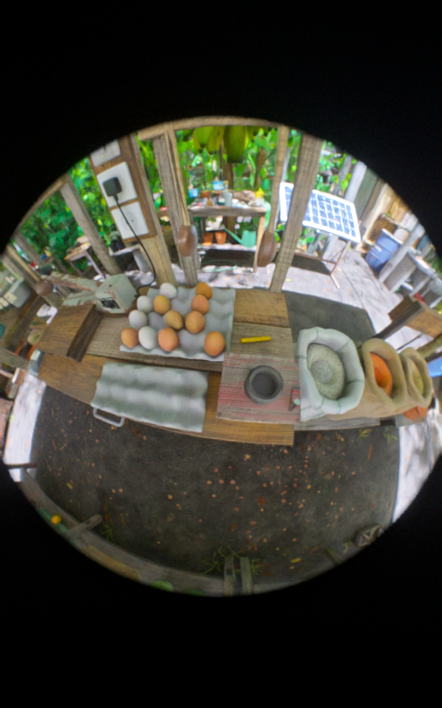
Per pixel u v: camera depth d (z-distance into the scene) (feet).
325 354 1.397
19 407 3.148
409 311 1.180
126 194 0.595
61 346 0.871
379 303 4.813
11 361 0.859
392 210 3.445
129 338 0.906
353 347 1.228
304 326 4.222
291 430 0.770
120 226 0.825
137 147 0.378
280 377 0.604
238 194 3.378
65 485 2.203
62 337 0.914
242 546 1.807
